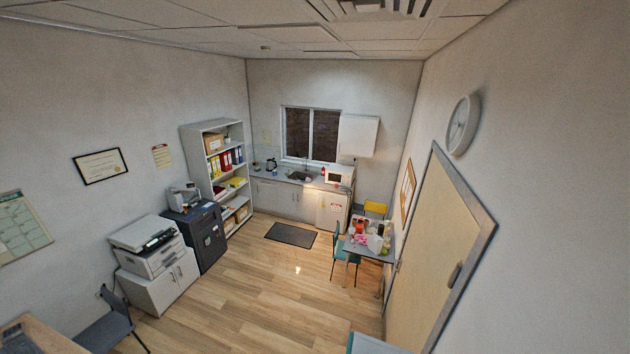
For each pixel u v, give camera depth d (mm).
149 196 2552
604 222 363
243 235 3760
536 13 654
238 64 3614
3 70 1446
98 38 1875
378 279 3021
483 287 670
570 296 398
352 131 3340
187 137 2768
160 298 2365
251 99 4020
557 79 524
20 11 1276
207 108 3150
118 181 2214
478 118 911
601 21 436
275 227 3984
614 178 360
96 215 2085
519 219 566
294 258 3319
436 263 1109
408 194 2227
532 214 525
